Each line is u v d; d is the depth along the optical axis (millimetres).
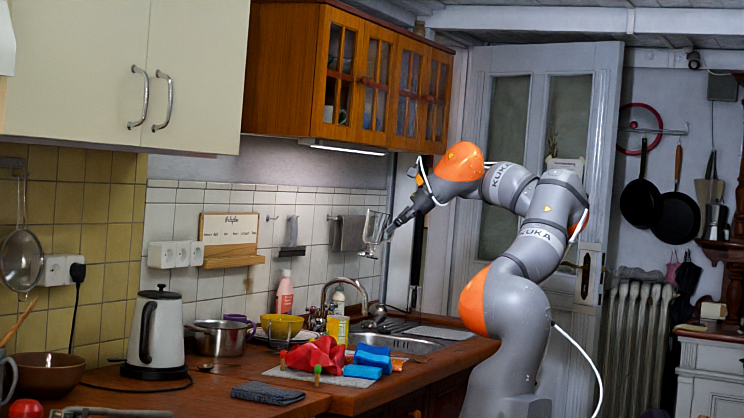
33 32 2076
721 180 5191
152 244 3016
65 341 2726
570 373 4938
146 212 2998
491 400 2657
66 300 2716
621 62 4821
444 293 5547
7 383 2543
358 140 3572
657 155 5314
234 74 2774
